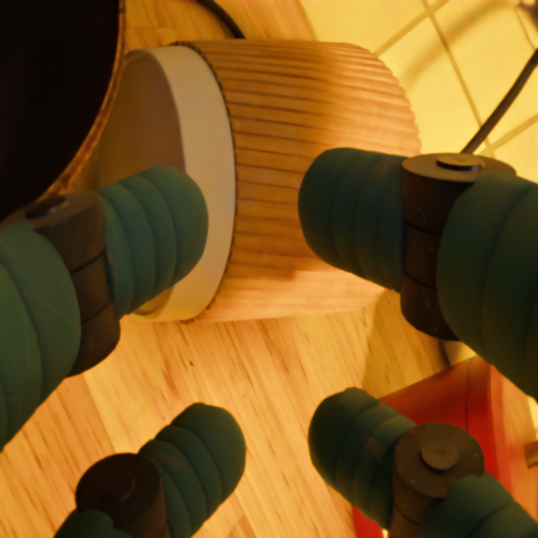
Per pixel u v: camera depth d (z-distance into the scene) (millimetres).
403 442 73
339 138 155
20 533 112
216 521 173
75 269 53
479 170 53
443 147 362
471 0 318
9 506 113
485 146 343
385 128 173
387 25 363
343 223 65
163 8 247
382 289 202
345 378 273
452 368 246
